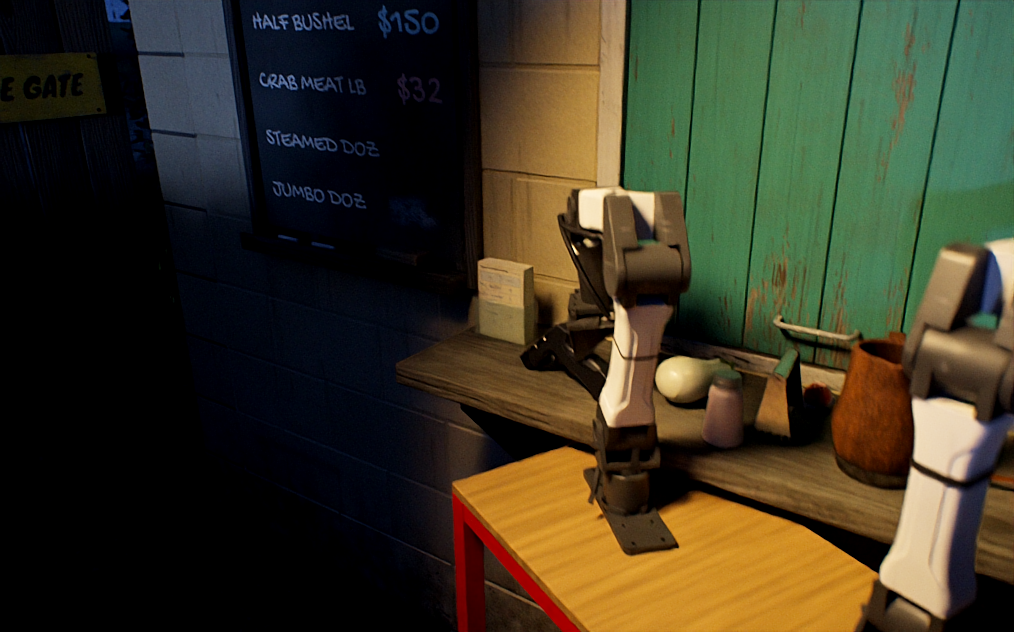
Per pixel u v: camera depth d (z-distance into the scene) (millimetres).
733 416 1137
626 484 1083
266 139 1940
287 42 1801
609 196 954
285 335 2155
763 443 1169
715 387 1143
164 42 2081
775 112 1258
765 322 1367
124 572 2339
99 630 2123
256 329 2221
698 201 1373
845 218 1244
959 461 681
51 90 2067
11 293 2098
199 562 2374
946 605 716
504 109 1535
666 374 1249
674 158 1375
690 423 1227
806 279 1305
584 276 1211
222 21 1930
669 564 1019
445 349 1511
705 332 1438
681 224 950
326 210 1892
